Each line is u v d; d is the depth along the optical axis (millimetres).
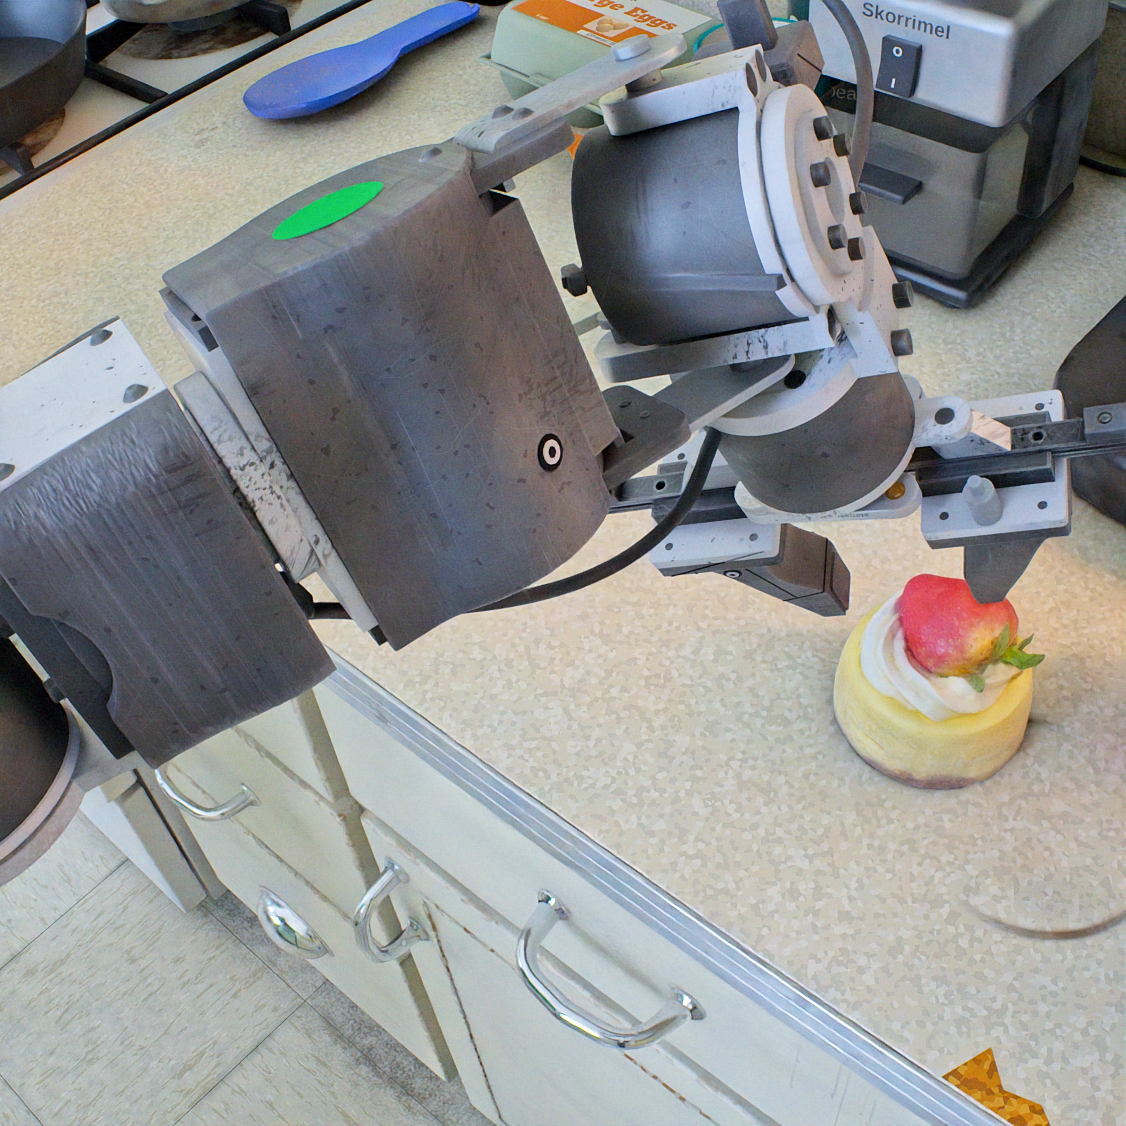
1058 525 374
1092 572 591
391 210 259
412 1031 1169
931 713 495
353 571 283
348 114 913
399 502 282
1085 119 738
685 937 508
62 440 248
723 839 512
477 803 643
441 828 710
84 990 1446
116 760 288
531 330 288
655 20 833
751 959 479
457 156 276
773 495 377
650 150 296
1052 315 717
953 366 692
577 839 519
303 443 268
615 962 655
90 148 938
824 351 341
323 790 833
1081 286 734
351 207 272
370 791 760
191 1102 1353
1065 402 609
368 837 829
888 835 509
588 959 681
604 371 347
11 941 1491
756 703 555
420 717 561
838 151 308
